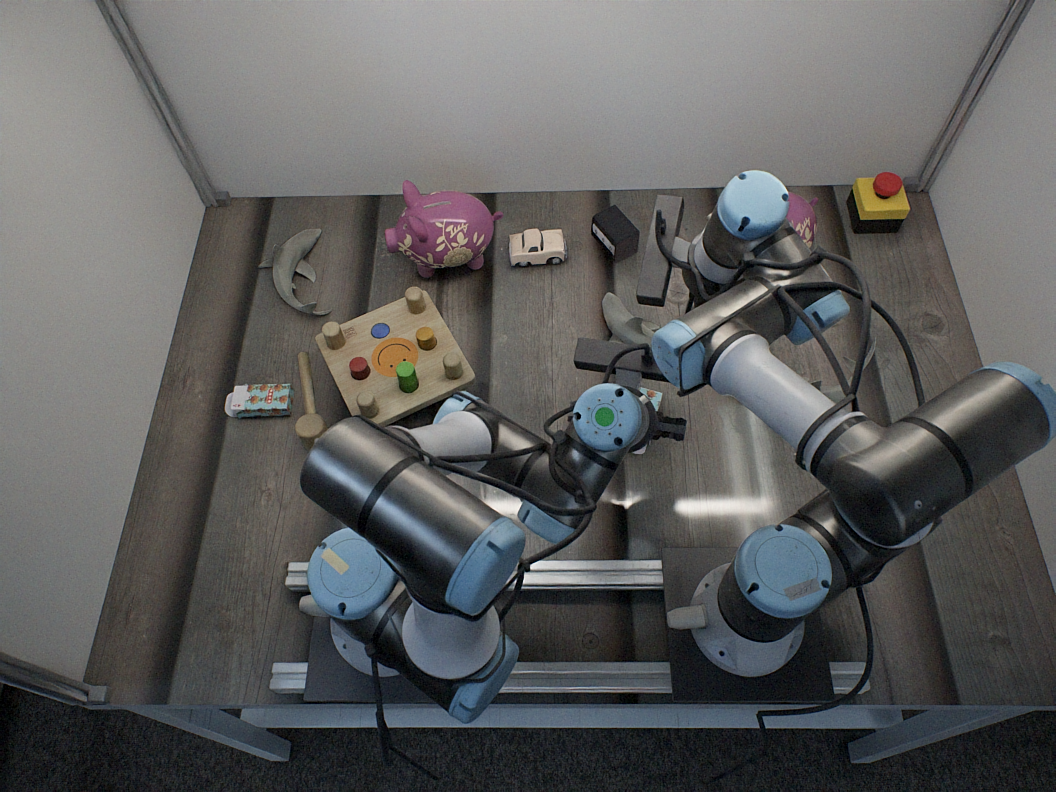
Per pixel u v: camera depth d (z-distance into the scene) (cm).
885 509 58.9
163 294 121.6
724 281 88.1
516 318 123.8
